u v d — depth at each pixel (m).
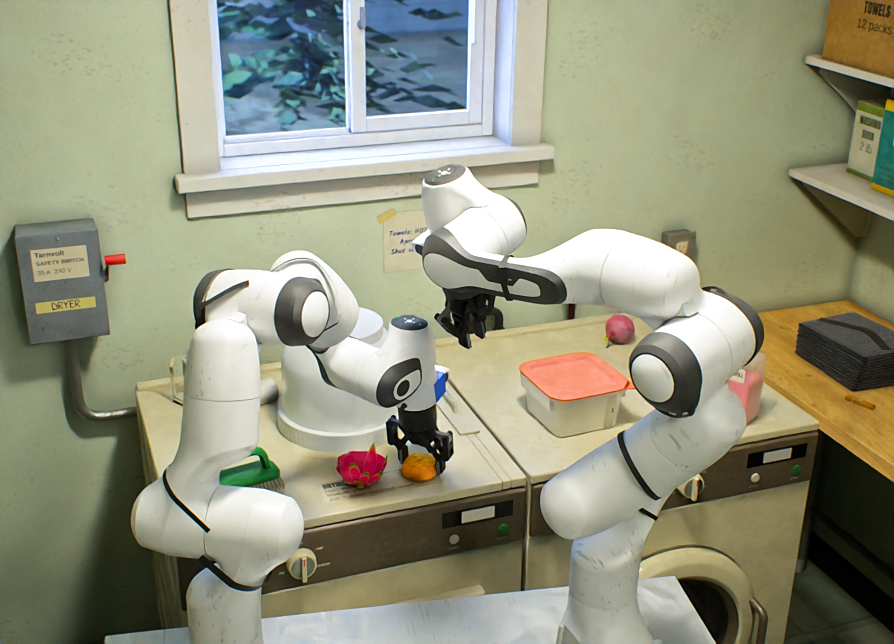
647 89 2.785
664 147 2.867
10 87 2.270
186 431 1.599
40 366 2.513
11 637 2.750
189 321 2.596
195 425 1.586
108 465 2.664
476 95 2.742
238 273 1.672
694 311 1.502
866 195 2.799
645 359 1.460
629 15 2.690
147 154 2.416
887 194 2.801
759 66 2.873
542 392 2.328
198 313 1.660
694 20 2.757
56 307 2.382
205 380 1.573
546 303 1.596
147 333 2.571
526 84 2.649
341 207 2.619
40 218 2.389
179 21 2.321
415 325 2.014
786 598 2.615
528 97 2.664
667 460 1.569
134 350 2.576
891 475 2.433
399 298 2.766
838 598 3.440
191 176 2.434
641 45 2.732
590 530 1.676
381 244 2.692
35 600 2.734
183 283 2.556
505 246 1.708
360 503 2.112
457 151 2.649
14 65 2.257
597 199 2.857
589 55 2.693
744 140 2.945
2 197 2.346
